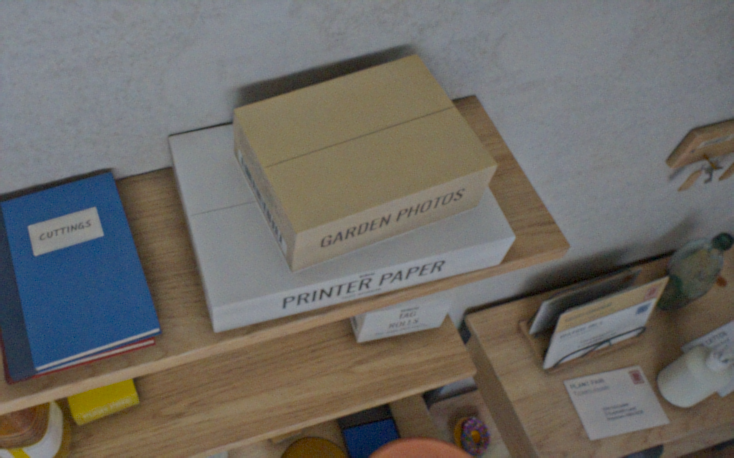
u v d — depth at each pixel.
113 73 0.670
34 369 0.651
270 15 0.668
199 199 0.716
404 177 0.644
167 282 0.727
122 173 0.796
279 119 0.682
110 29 0.627
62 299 0.686
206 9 0.640
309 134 0.672
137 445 0.993
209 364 1.057
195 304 0.714
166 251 0.747
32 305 0.683
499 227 0.698
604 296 1.424
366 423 1.419
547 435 1.336
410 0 0.705
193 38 0.663
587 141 1.050
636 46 0.885
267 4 0.656
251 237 0.692
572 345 1.367
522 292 1.515
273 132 0.673
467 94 0.864
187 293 0.721
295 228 0.615
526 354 1.422
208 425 1.008
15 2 0.577
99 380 0.677
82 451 0.989
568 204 1.214
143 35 0.643
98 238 0.723
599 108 0.982
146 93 0.704
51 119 0.696
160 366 0.692
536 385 1.388
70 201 0.748
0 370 0.677
